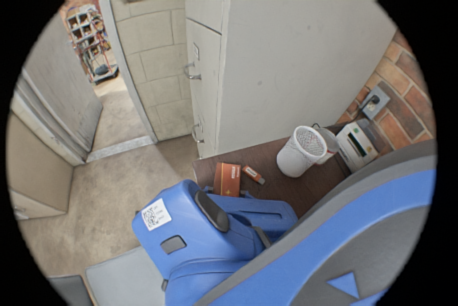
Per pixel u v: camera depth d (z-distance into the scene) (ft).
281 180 1.002
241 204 0.604
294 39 0.569
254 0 0.371
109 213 2.742
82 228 2.341
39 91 1.373
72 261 1.734
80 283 0.752
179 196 0.252
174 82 2.706
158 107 3.080
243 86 0.784
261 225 0.461
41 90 1.434
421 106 0.465
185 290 0.168
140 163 3.614
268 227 0.452
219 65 0.700
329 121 1.649
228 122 1.023
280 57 0.663
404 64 0.505
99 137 4.012
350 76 0.935
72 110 2.787
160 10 1.417
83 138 3.297
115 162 3.551
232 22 0.449
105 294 0.846
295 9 0.414
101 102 5.151
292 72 0.779
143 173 3.461
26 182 1.225
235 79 0.726
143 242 0.266
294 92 0.953
